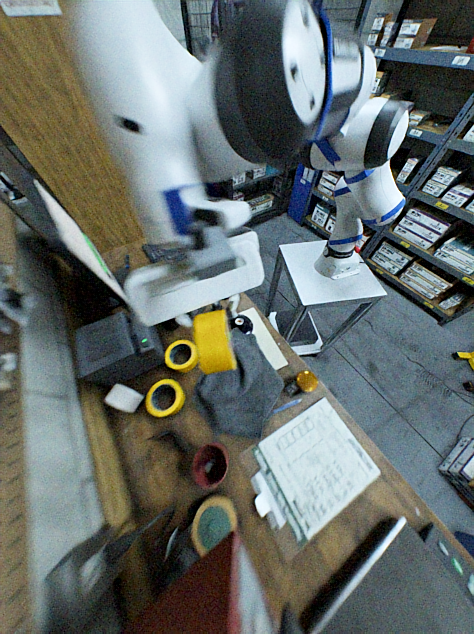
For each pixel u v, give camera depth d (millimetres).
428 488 1157
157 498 484
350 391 1456
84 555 303
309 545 437
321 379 1506
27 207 1635
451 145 1217
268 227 2560
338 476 497
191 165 194
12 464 288
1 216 602
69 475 393
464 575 394
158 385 586
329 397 602
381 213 613
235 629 141
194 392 607
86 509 390
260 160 189
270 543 440
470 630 346
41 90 1064
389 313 1817
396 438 1293
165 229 204
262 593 241
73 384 547
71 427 463
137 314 251
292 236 2451
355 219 750
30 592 236
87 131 1259
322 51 148
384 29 1269
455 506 1114
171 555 433
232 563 203
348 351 1624
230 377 587
